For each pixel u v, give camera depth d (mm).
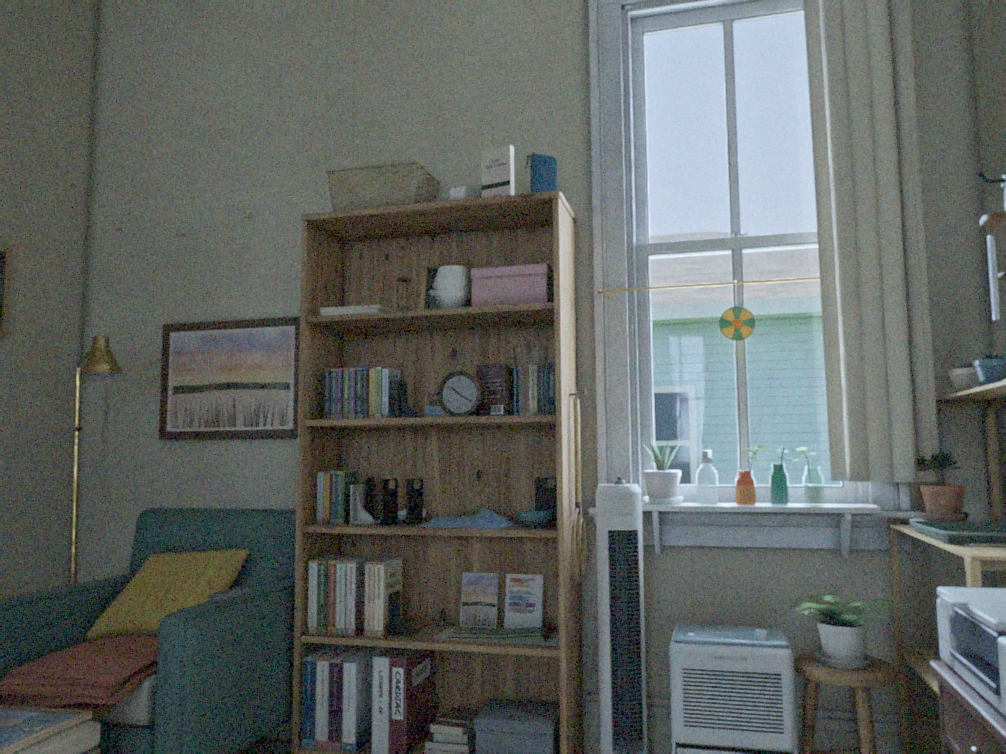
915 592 2396
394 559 2623
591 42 2791
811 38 2540
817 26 2536
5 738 1724
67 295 3192
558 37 2861
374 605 2533
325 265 2809
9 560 2890
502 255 2801
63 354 3162
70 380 3192
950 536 1808
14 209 2961
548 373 2597
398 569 2653
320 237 2780
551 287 2562
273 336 3025
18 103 2994
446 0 2990
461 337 2811
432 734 2511
